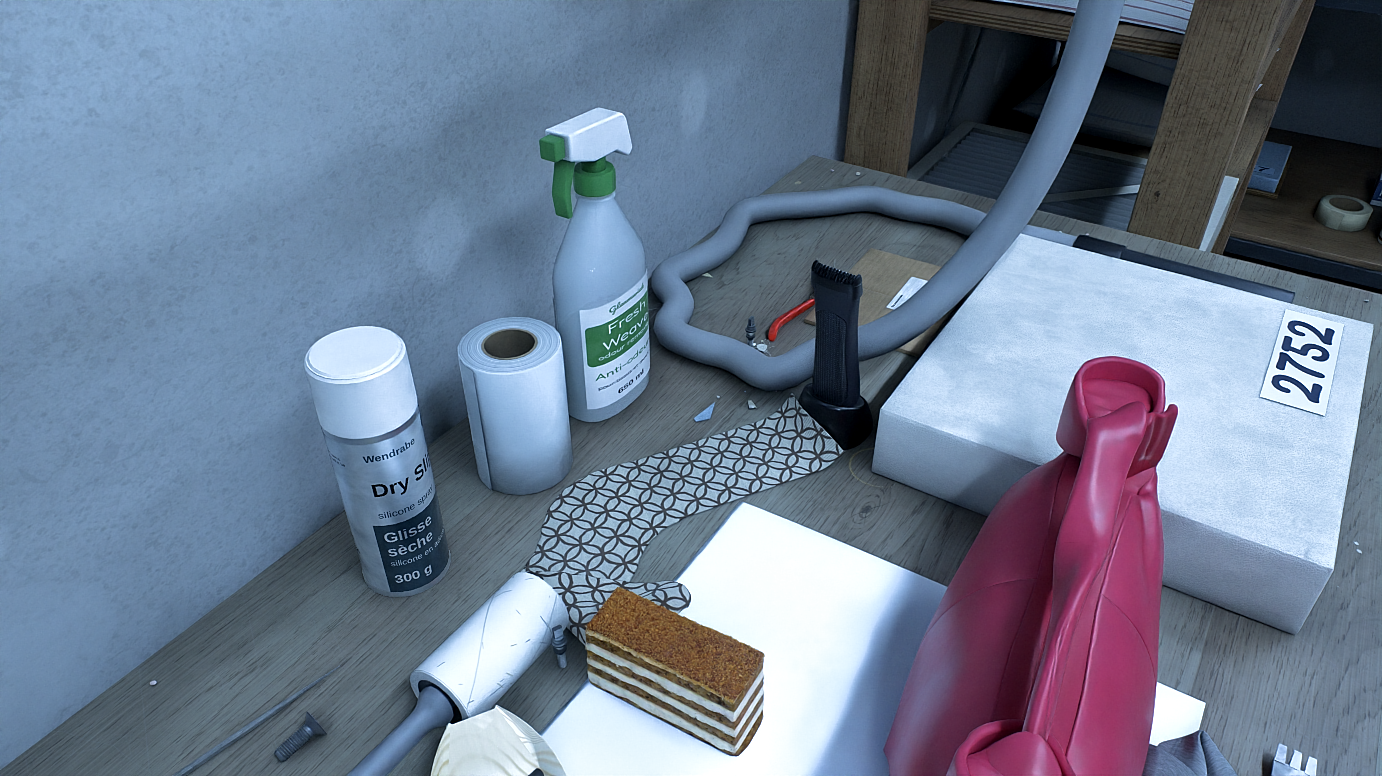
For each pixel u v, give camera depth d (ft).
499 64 2.709
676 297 3.325
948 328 2.943
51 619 2.111
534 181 3.001
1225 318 2.985
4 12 1.667
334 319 2.507
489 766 2.015
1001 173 5.750
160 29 1.897
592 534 2.573
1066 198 5.413
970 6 4.329
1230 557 2.294
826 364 2.747
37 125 1.768
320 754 2.072
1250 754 2.067
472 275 2.901
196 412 2.249
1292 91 10.173
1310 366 2.779
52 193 1.828
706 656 2.023
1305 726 2.121
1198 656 2.268
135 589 2.266
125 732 2.114
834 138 4.849
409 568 2.369
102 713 2.152
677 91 3.512
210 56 2.000
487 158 2.792
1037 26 4.173
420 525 2.323
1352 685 2.204
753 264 3.711
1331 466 2.445
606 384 2.883
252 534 2.510
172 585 2.350
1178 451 2.491
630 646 2.047
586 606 2.314
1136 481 2.121
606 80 3.141
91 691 2.255
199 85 2.000
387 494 2.219
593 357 2.806
